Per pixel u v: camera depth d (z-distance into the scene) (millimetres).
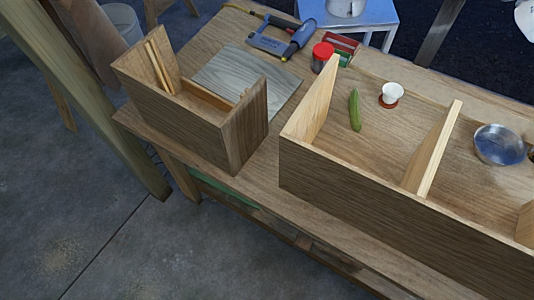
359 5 1553
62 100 1900
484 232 642
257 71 1222
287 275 1648
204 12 2639
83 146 2033
